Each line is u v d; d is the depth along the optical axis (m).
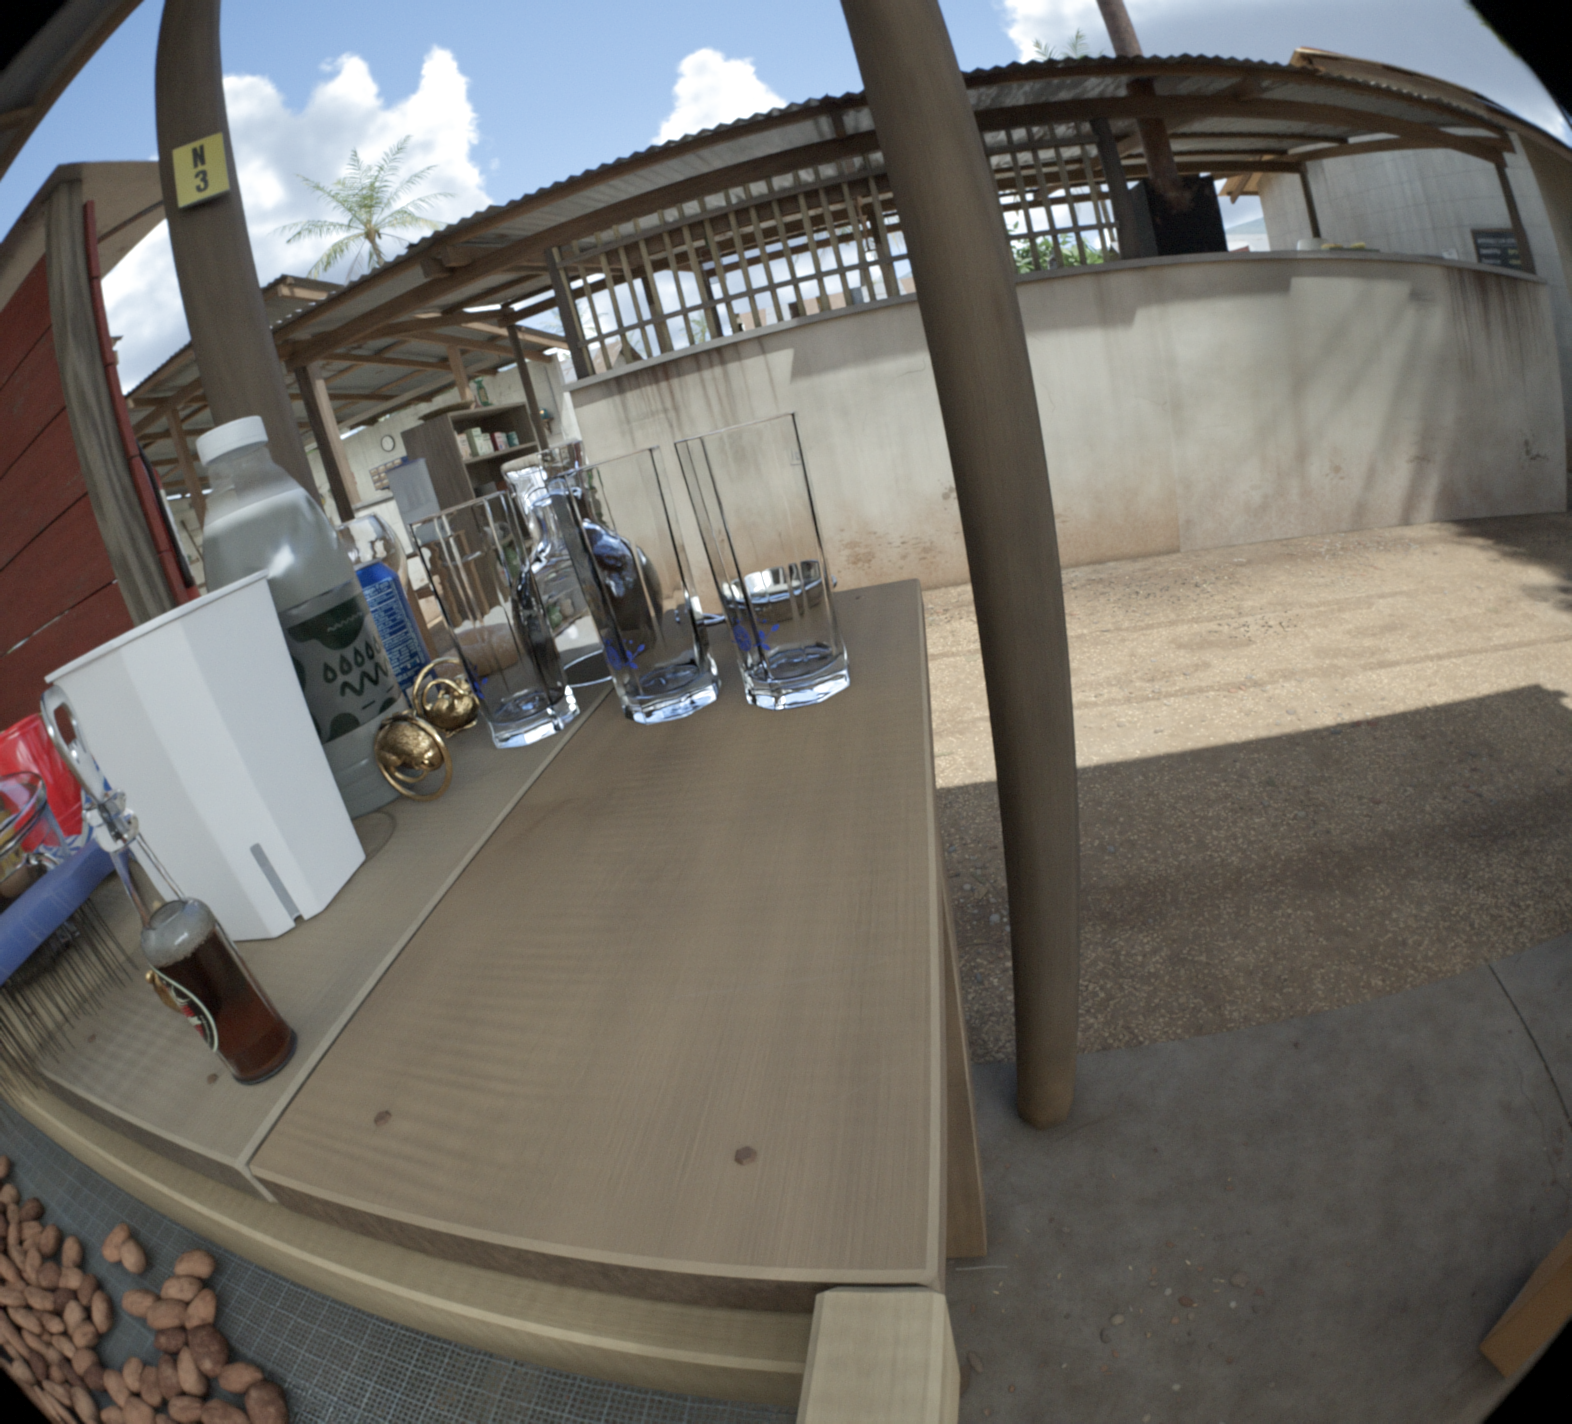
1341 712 1.671
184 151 0.750
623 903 0.256
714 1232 0.137
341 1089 0.194
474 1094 0.186
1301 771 1.517
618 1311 0.142
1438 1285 0.482
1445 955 0.933
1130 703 2.025
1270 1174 0.762
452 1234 0.146
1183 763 1.691
